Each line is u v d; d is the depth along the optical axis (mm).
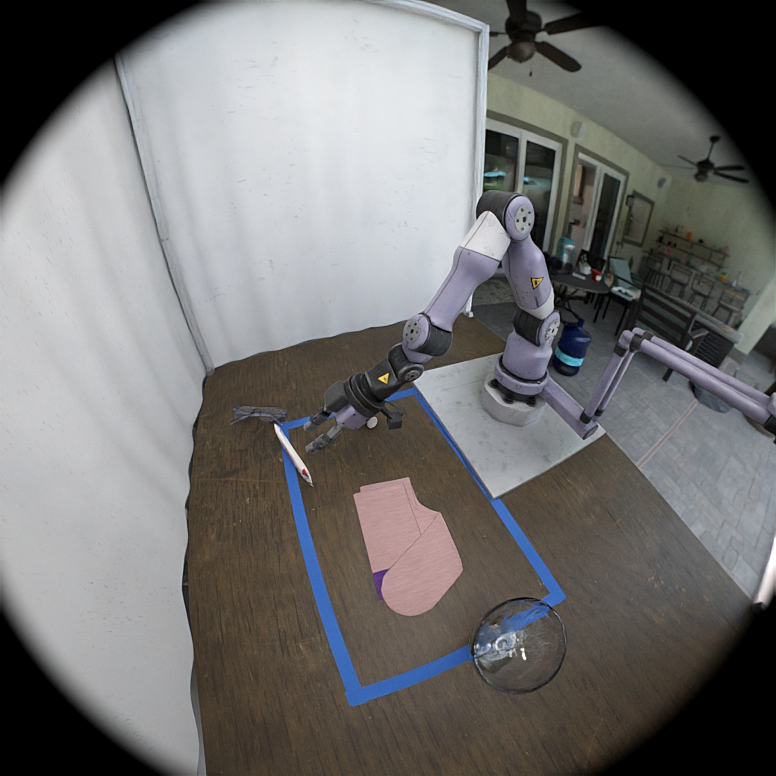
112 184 264
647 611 239
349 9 270
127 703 118
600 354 2335
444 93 459
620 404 1779
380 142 523
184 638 239
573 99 1993
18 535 101
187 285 588
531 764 137
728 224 2791
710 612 201
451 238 783
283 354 796
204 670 222
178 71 259
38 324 156
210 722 172
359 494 446
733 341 1620
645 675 176
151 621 203
